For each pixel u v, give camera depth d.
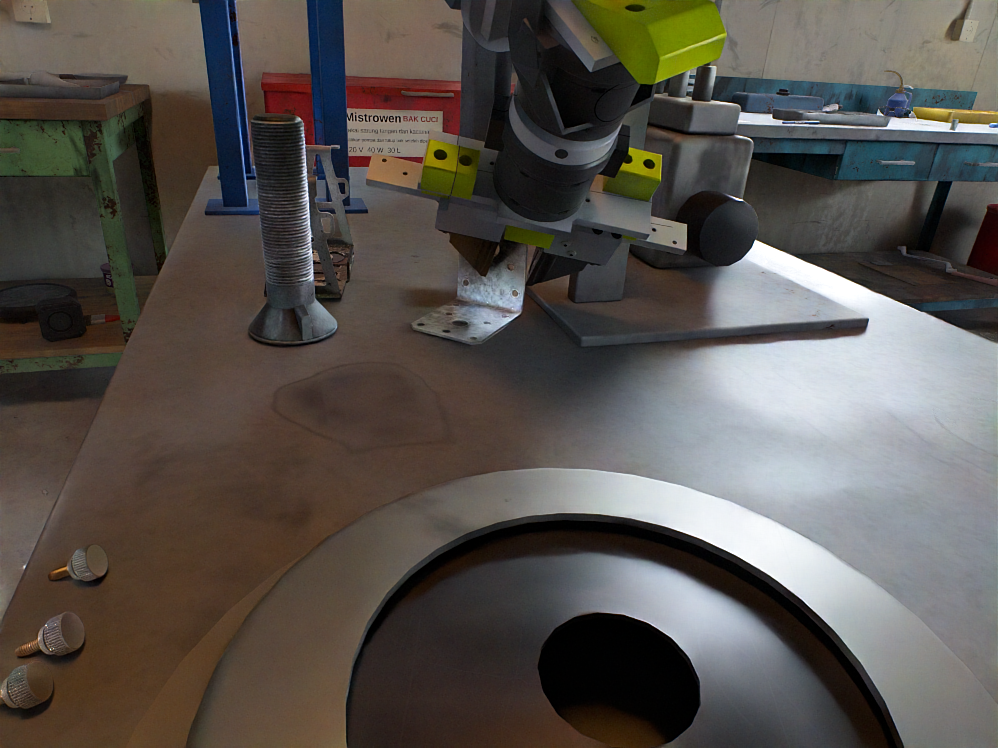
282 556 0.252
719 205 0.531
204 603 0.229
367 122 1.928
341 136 0.723
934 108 3.007
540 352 0.434
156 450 0.309
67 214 2.335
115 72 2.195
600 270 0.491
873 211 3.354
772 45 2.814
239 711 0.155
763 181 3.092
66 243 2.373
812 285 0.601
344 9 2.306
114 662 0.205
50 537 0.253
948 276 3.069
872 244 3.446
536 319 0.487
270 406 0.352
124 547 0.251
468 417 0.353
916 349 0.477
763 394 0.398
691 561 0.216
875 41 2.945
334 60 0.689
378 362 0.407
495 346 0.439
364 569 0.197
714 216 0.533
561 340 0.454
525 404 0.370
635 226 0.399
